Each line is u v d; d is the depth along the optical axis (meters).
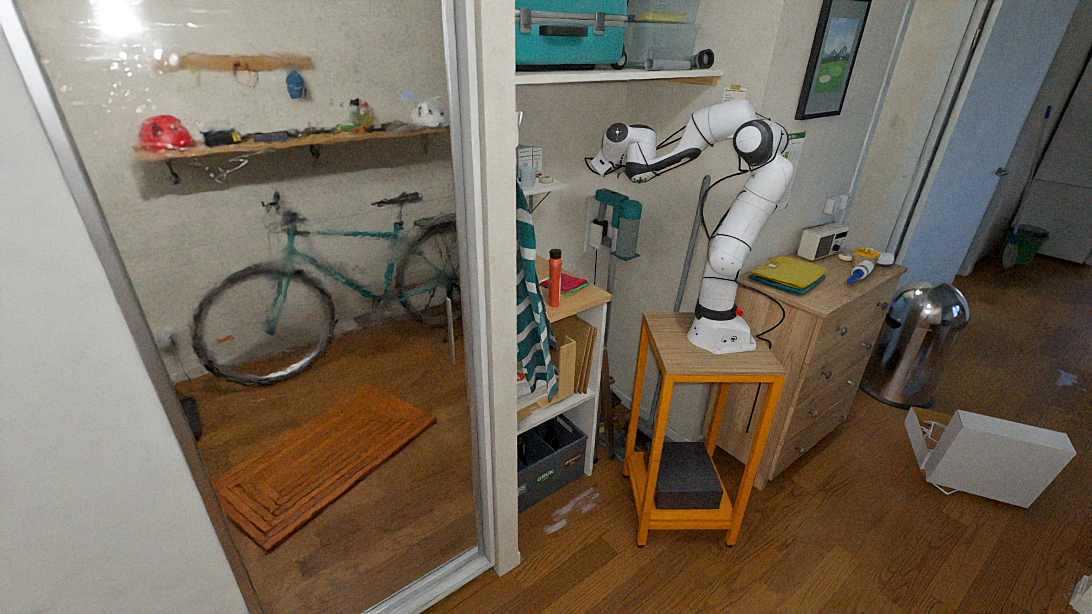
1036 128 3.832
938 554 1.970
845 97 2.023
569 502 2.151
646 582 1.843
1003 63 2.695
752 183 1.444
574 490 2.208
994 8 2.481
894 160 2.995
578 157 2.123
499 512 1.693
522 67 1.461
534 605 1.760
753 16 1.642
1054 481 2.313
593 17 1.434
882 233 3.115
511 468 1.640
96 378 0.873
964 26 2.562
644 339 1.924
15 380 0.808
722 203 1.921
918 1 2.711
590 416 2.135
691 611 1.753
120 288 0.840
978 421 2.065
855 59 1.902
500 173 1.179
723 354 1.655
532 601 1.772
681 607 1.765
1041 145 4.468
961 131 2.780
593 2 1.421
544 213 2.129
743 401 2.156
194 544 1.102
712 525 1.910
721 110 1.460
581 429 2.220
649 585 1.833
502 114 1.123
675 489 1.906
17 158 0.714
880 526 2.078
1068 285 4.219
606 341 2.475
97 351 0.859
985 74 2.653
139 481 0.982
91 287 0.821
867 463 2.387
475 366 1.434
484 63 1.052
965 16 2.549
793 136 1.898
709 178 1.919
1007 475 2.089
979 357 3.218
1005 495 2.143
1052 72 3.619
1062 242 4.616
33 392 0.828
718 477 2.095
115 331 0.864
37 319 0.795
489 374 1.442
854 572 1.895
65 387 0.851
